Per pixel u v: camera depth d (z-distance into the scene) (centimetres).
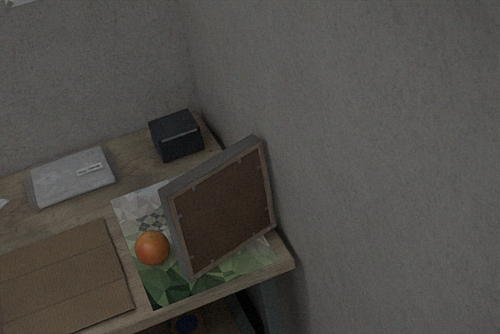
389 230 109.2
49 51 193.1
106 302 162.0
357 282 133.0
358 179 114.2
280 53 129.5
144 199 189.0
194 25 189.4
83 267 171.8
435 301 101.9
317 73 115.2
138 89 208.7
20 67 192.5
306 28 113.0
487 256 83.2
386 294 120.3
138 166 200.7
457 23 72.6
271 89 142.6
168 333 236.0
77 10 189.9
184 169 196.5
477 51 71.0
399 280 112.4
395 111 93.0
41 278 171.1
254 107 159.9
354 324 144.3
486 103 72.6
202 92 210.4
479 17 68.7
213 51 179.0
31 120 201.7
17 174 206.5
